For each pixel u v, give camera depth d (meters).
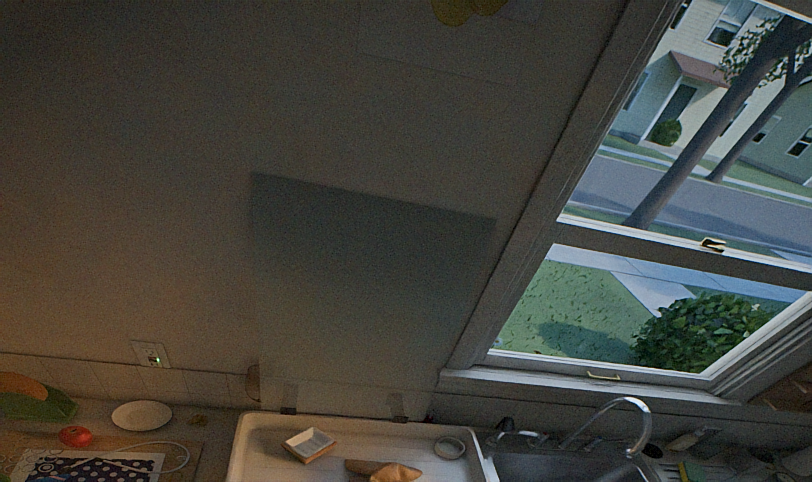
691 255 0.863
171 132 0.598
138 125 0.588
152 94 0.559
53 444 0.970
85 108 0.568
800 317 1.041
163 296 0.842
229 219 0.713
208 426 1.118
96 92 0.554
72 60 0.525
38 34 0.502
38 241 0.727
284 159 0.637
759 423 1.437
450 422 1.312
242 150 0.623
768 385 1.250
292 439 1.056
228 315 0.895
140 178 0.649
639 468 1.369
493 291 0.870
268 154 0.630
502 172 0.673
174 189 0.666
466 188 0.692
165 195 0.673
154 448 1.020
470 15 0.510
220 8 0.493
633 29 0.524
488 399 1.215
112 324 0.898
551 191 0.695
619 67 0.556
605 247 0.834
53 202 0.672
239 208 0.698
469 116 0.603
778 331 1.082
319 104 0.580
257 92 0.564
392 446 1.172
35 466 0.916
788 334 1.086
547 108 0.600
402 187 0.684
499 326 1.007
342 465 1.088
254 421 1.095
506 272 0.830
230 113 0.583
